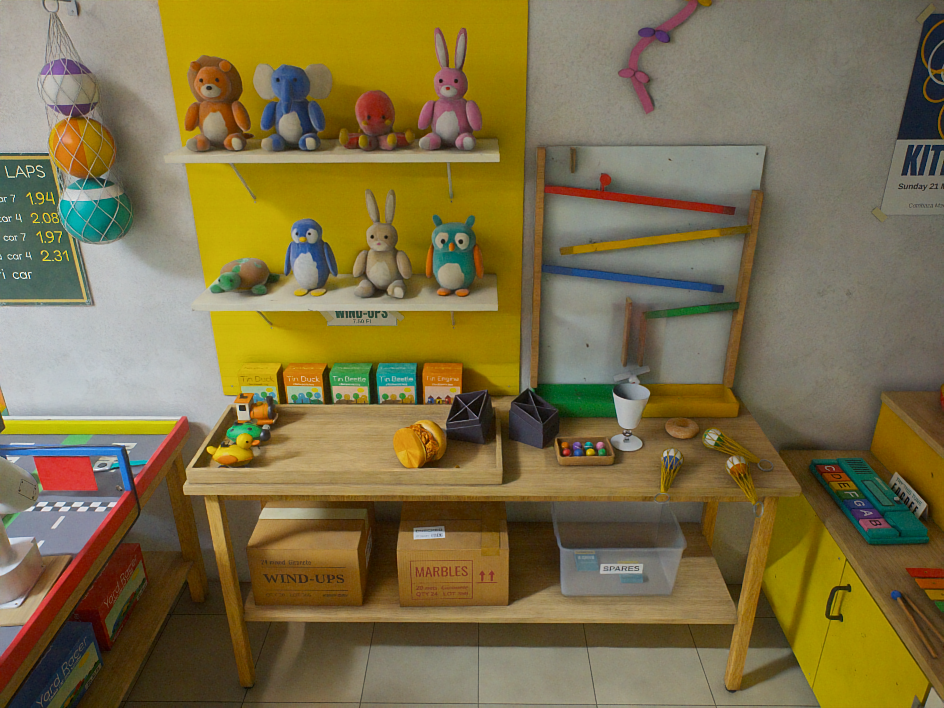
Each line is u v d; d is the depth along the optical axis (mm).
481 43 1765
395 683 2105
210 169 1900
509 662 2171
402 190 1916
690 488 1739
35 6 1749
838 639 1840
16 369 2159
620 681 2106
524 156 1875
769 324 2067
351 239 1973
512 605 2025
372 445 1901
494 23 1746
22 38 1779
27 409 2215
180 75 1804
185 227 1972
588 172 1882
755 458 1822
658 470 1806
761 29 1749
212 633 2281
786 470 1802
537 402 1971
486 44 1765
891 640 1602
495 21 1744
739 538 2383
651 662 2167
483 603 2018
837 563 1845
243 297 1848
